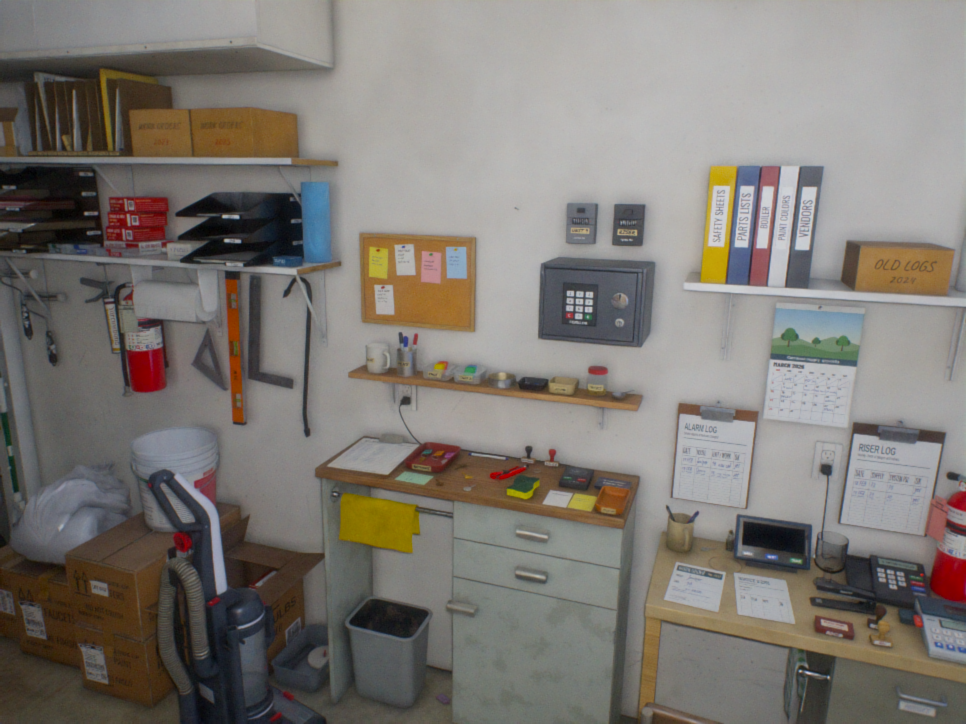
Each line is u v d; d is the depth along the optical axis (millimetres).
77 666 2707
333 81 2325
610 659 2118
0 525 3437
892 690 1737
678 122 2002
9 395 3088
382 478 2223
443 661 2715
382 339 2483
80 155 2415
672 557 2134
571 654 2159
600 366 2202
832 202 1918
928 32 1762
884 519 2043
